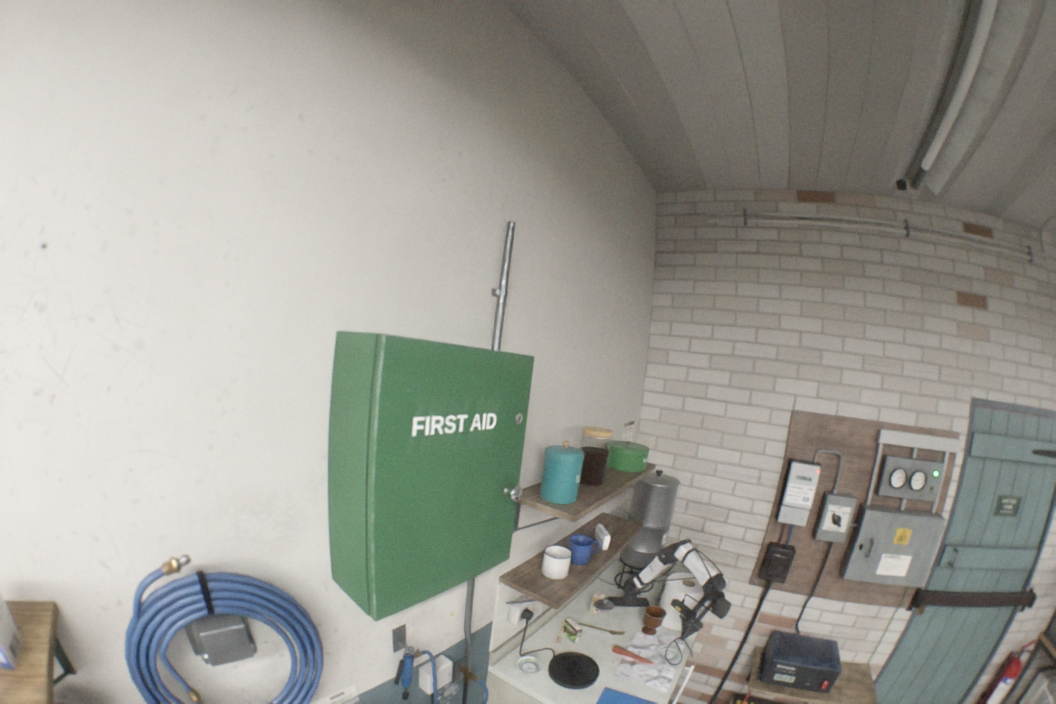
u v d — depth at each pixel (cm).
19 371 15.3
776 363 145.9
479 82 71.4
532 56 85.3
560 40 86.2
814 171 116.3
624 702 83.1
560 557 108.7
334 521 54.6
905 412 103.7
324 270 52.3
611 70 97.0
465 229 75.8
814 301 134.6
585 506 94.0
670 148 138.2
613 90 107.8
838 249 125.6
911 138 38.6
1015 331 58.9
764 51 66.7
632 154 150.2
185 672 30.2
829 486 123.6
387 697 66.6
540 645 113.6
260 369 45.7
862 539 101.5
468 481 62.9
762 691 98.9
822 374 131.6
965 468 77.6
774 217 145.1
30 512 15.0
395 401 49.1
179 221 32.5
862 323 119.4
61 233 18.4
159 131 26.1
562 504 94.2
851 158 95.5
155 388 32.9
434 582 57.9
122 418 28.9
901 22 26.8
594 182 121.7
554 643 115.2
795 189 136.6
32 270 15.6
